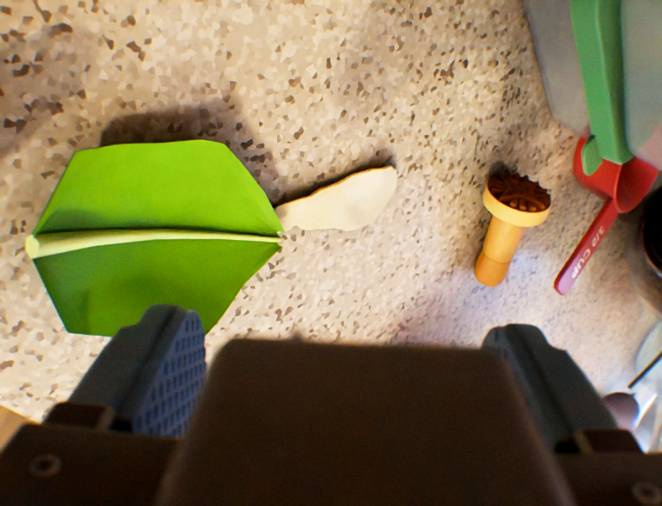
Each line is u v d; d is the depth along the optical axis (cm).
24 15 15.6
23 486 6.3
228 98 21.1
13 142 17.1
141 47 18.2
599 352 62.3
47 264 17.9
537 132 34.6
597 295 53.6
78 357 22.1
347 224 27.0
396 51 24.9
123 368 9.9
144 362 10.3
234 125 21.8
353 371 5.3
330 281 29.2
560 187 39.4
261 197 23.3
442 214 32.3
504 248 33.7
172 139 20.5
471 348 5.9
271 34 20.9
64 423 8.2
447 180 31.2
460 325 39.2
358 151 26.3
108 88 18.2
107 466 6.8
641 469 7.1
